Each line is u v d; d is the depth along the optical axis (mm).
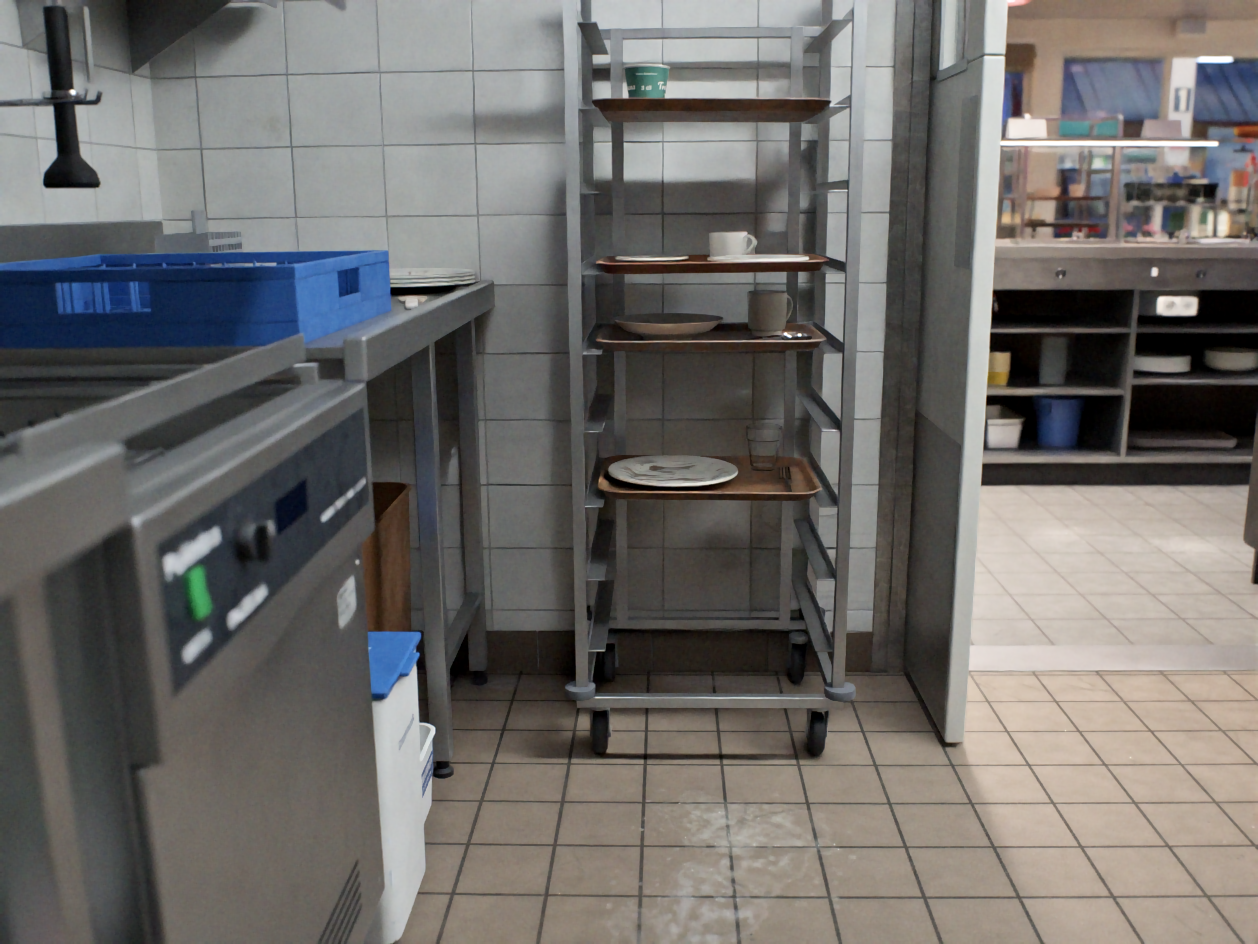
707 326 2219
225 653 972
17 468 771
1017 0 8105
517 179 2487
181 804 922
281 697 1169
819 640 2258
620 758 2299
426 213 2509
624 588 2602
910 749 2323
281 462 1116
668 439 2607
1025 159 6048
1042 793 2140
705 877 1885
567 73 1970
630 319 2348
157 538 841
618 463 2395
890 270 2495
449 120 2463
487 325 2561
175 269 1431
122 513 786
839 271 2072
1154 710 2483
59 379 1480
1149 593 3233
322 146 2485
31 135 1992
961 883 1857
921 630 2530
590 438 2553
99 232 2210
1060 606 3138
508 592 2701
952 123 2245
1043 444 4638
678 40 2412
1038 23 9174
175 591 871
